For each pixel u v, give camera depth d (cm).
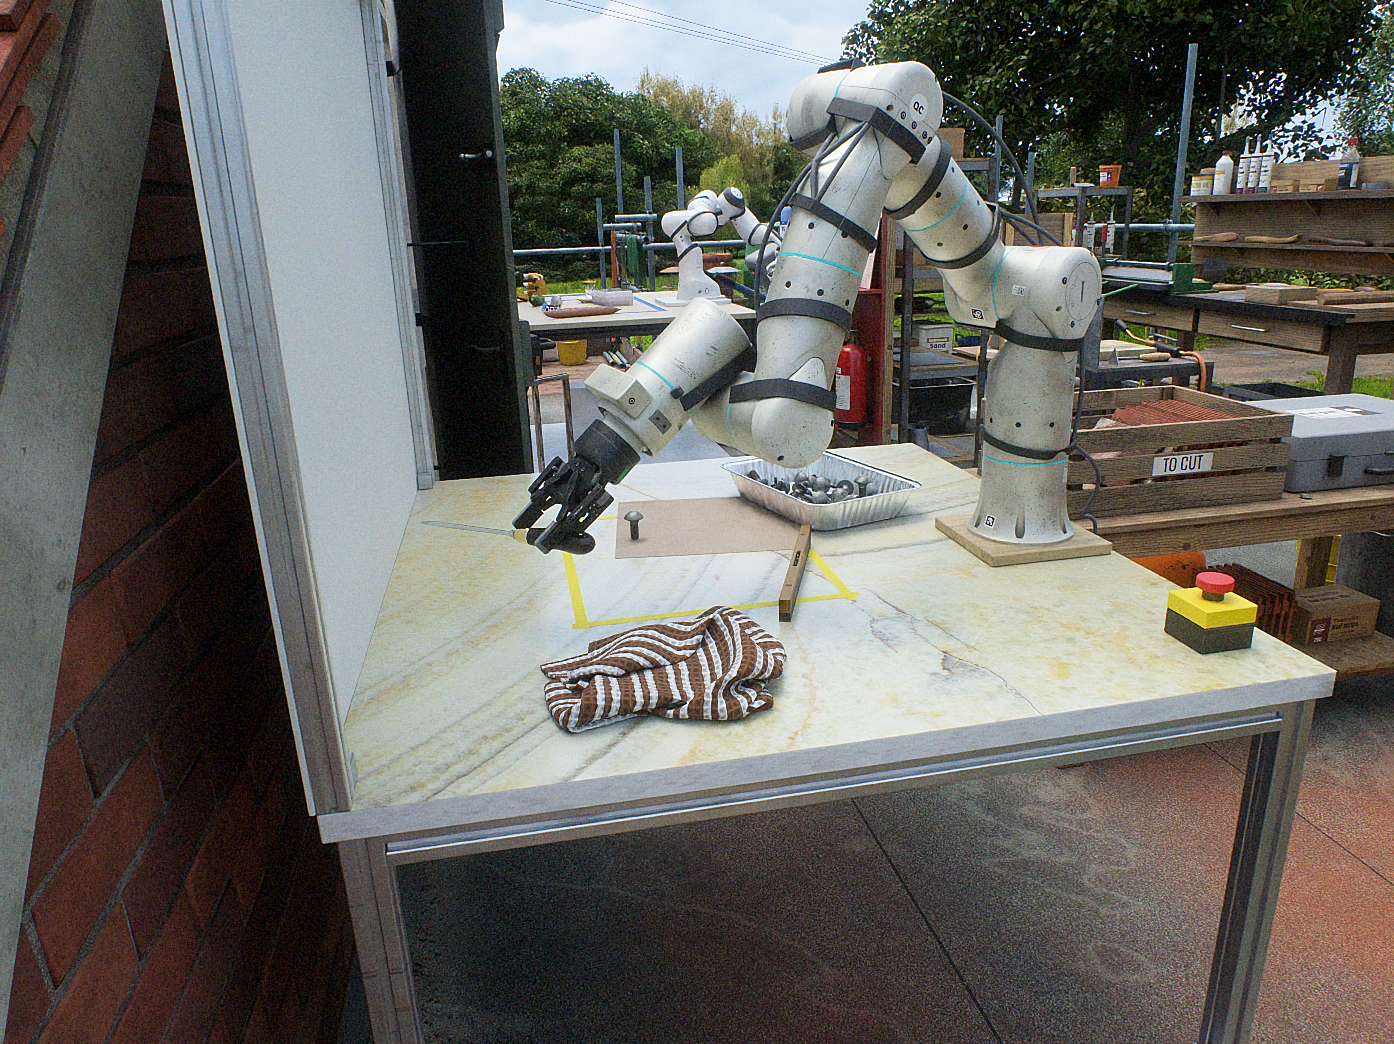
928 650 111.9
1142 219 3904.0
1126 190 595.5
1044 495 139.2
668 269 697.5
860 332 458.4
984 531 143.5
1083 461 205.2
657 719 98.6
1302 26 2417.6
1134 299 498.7
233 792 99.6
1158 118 3300.7
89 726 69.0
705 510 167.9
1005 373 136.2
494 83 185.5
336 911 139.7
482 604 130.0
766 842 203.4
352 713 101.7
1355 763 223.4
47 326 63.9
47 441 62.6
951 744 95.5
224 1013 90.5
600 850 202.8
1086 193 590.4
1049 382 134.1
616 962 171.7
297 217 99.1
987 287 135.8
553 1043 154.9
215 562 101.0
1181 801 211.8
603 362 901.9
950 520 152.7
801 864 196.0
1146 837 200.3
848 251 108.5
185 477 94.7
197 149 67.1
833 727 95.9
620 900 187.5
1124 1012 156.7
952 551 144.0
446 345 262.5
